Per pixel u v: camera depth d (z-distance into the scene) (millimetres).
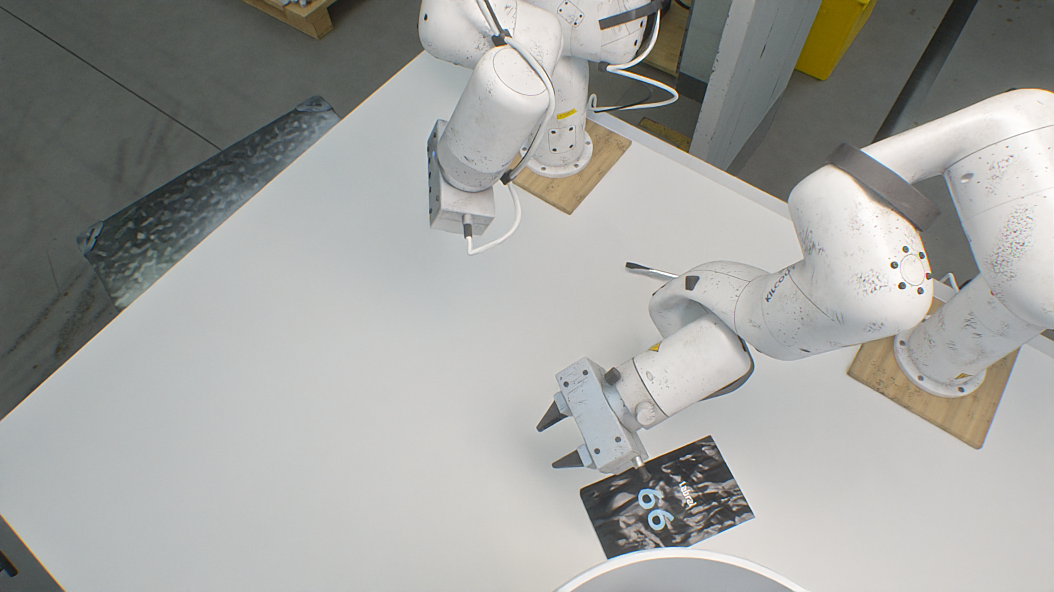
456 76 1193
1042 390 860
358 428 864
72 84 2515
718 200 1034
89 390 902
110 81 2514
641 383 645
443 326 936
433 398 882
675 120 2311
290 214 1046
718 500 801
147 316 959
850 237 463
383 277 981
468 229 646
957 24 2526
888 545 770
